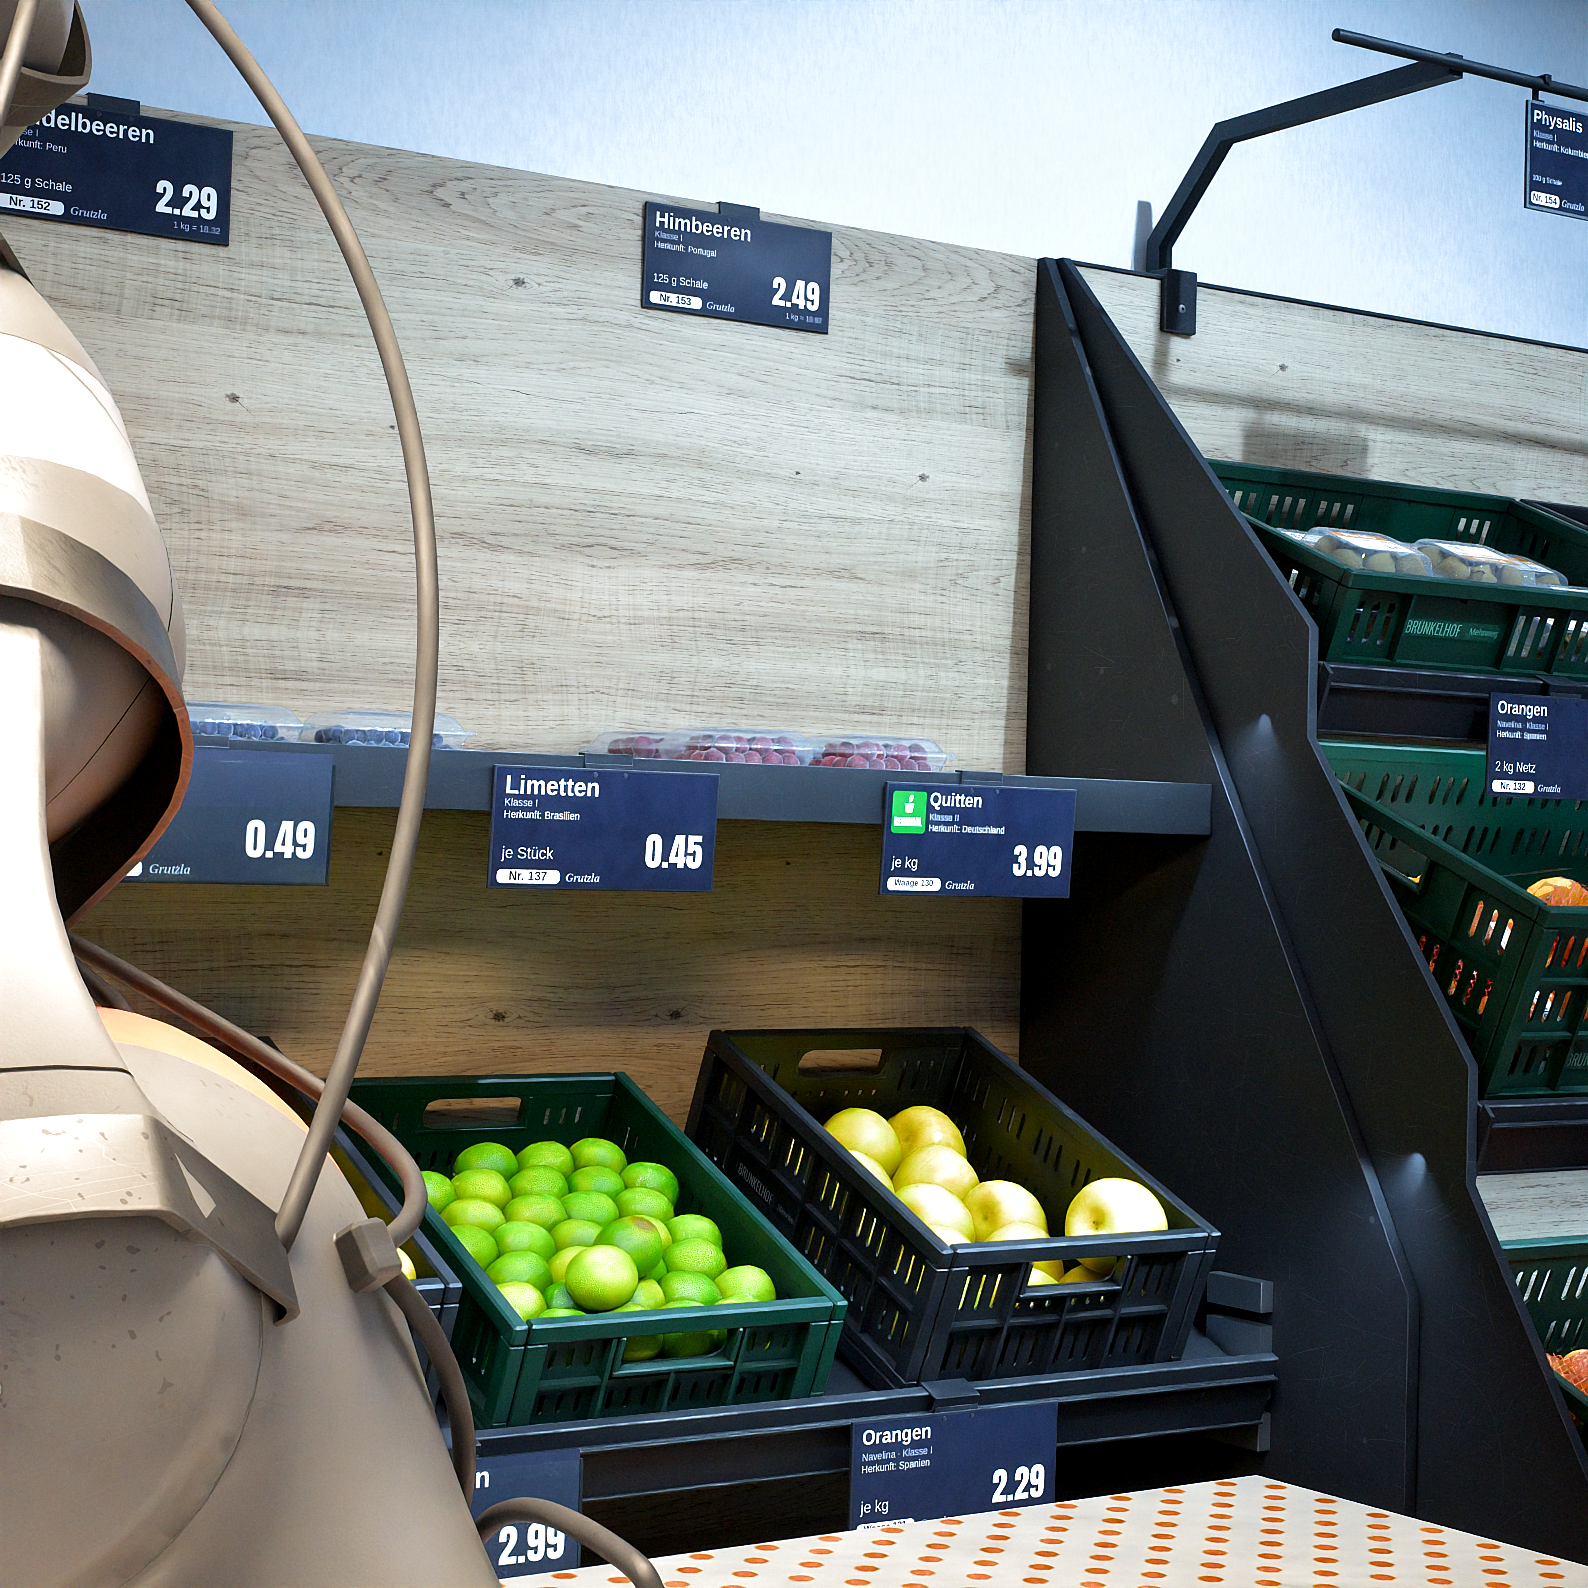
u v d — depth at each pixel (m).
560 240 2.635
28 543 0.586
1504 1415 2.383
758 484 2.752
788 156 2.832
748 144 2.807
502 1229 2.295
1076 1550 1.484
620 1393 2.206
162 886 2.422
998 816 2.545
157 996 0.651
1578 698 2.785
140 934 2.412
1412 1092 2.482
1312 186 3.218
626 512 2.672
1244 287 3.161
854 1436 2.294
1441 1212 2.450
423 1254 2.105
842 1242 2.436
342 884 2.513
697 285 2.710
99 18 2.447
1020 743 2.924
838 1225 2.455
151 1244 0.496
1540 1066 2.627
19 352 0.618
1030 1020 2.909
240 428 2.463
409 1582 0.527
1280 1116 2.598
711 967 2.721
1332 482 3.082
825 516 2.794
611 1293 2.195
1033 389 2.936
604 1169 2.432
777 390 2.764
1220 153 2.991
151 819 0.633
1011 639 2.919
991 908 2.903
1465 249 3.350
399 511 2.544
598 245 2.657
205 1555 0.509
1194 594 2.743
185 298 2.436
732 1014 2.733
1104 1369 2.460
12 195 2.351
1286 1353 2.581
